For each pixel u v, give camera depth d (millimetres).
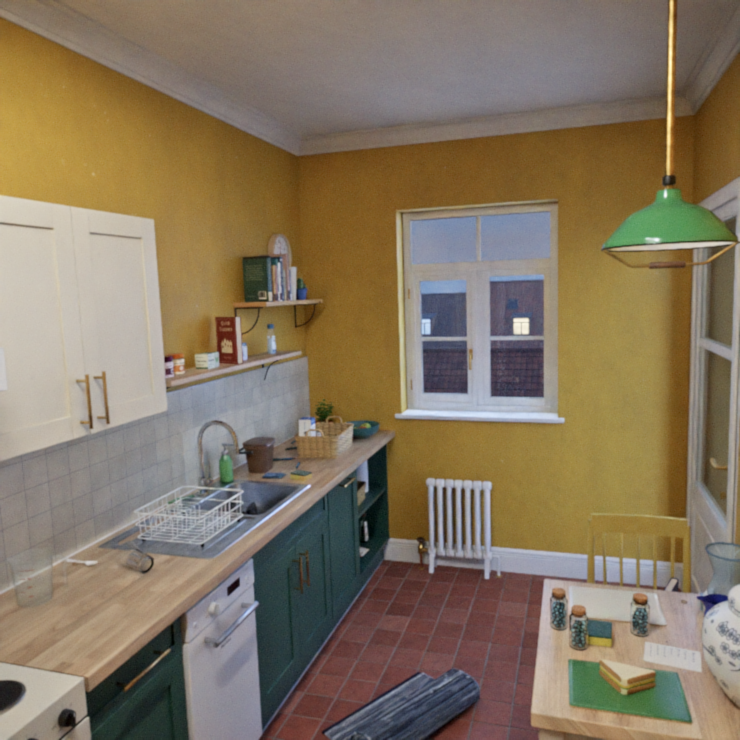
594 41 2676
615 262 3733
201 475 2980
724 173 2819
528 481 4043
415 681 2991
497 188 3878
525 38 2620
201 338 3154
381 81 3095
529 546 4093
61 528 2284
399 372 4206
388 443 4291
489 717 2736
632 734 1544
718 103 2943
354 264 4206
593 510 3946
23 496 2126
